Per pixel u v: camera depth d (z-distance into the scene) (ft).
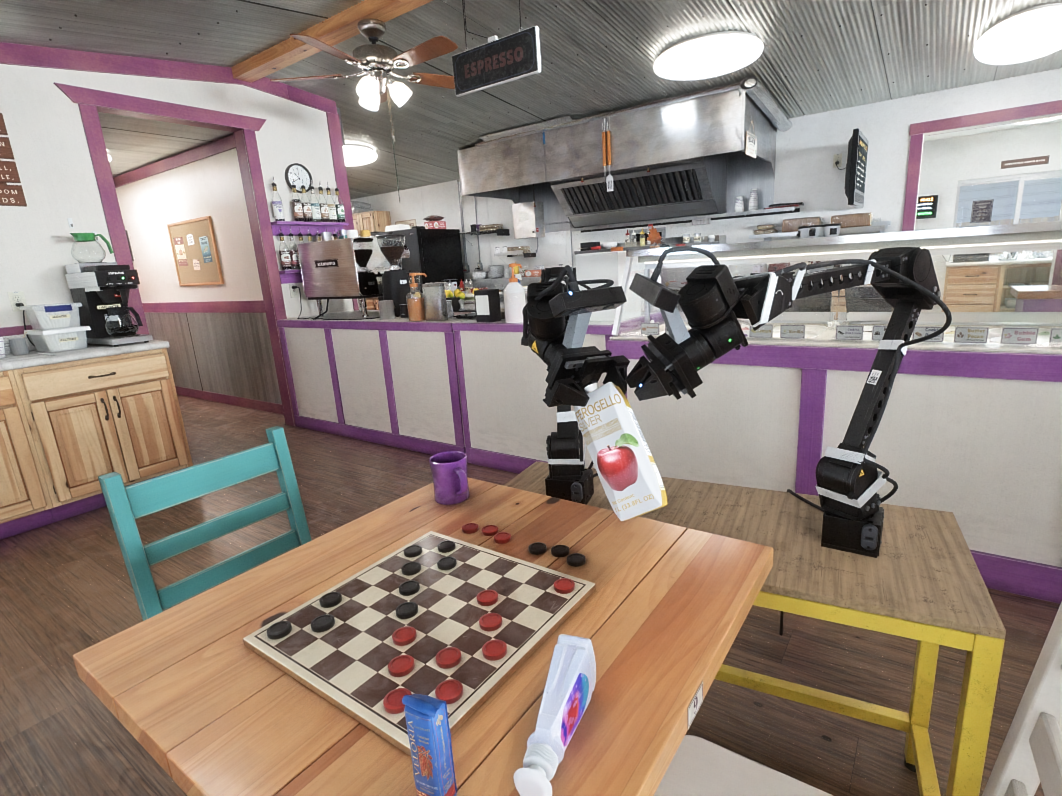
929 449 6.633
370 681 2.208
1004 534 6.403
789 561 3.405
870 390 3.418
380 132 18.335
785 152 17.338
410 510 3.852
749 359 7.535
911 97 15.286
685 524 3.950
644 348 2.669
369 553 3.296
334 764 1.889
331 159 15.770
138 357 10.642
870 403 3.391
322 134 15.475
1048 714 2.001
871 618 2.975
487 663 2.268
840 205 16.828
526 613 2.576
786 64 13.352
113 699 2.270
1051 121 19.846
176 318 19.679
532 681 2.209
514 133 18.160
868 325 8.726
